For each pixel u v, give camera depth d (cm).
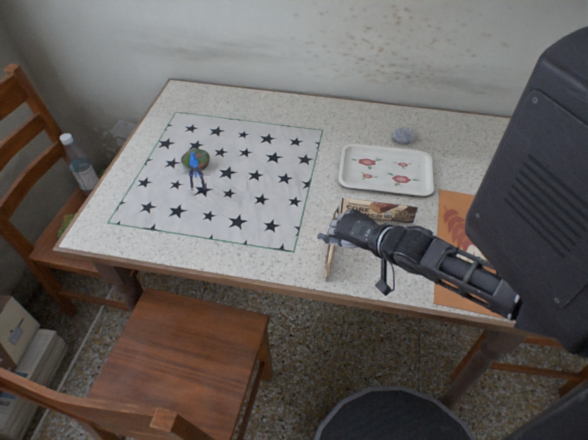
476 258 66.7
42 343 155.2
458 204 114.8
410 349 168.0
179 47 145.7
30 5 144.4
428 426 127.3
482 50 127.2
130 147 129.8
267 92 147.9
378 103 144.0
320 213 113.1
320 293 98.0
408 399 132.2
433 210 113.8
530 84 30.5
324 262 103.3
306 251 105.4
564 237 31.7
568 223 31.0
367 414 129.4
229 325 126.5
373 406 130.7
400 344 169.3
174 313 129.0
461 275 67.1
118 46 150.0
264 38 137.4
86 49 153.4
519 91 134.6
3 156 132.6
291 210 113.7
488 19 120.4
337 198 116.5
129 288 127.1
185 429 72.9
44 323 175.0
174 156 127.1
